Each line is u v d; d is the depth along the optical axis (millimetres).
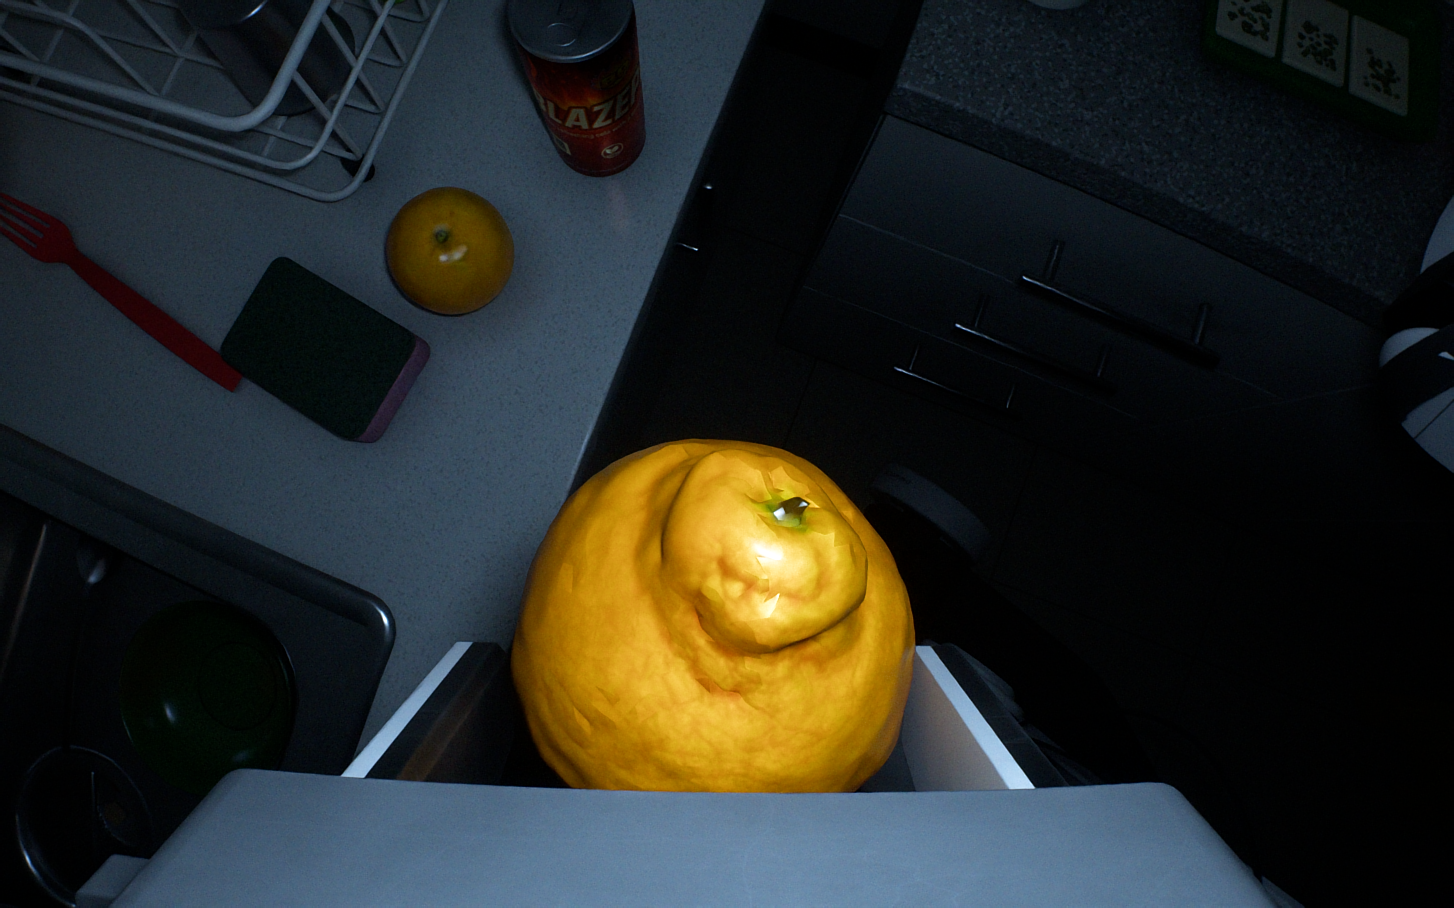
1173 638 1235
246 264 429
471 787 69
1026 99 421
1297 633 1227
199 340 422
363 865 59
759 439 1275
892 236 663
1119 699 1232
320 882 57
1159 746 1225
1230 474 912
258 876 57
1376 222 411
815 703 101
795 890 57
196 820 63
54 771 618
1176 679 1231
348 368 391
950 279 703
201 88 437
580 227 424
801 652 99
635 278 422
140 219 433
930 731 117
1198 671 1230
